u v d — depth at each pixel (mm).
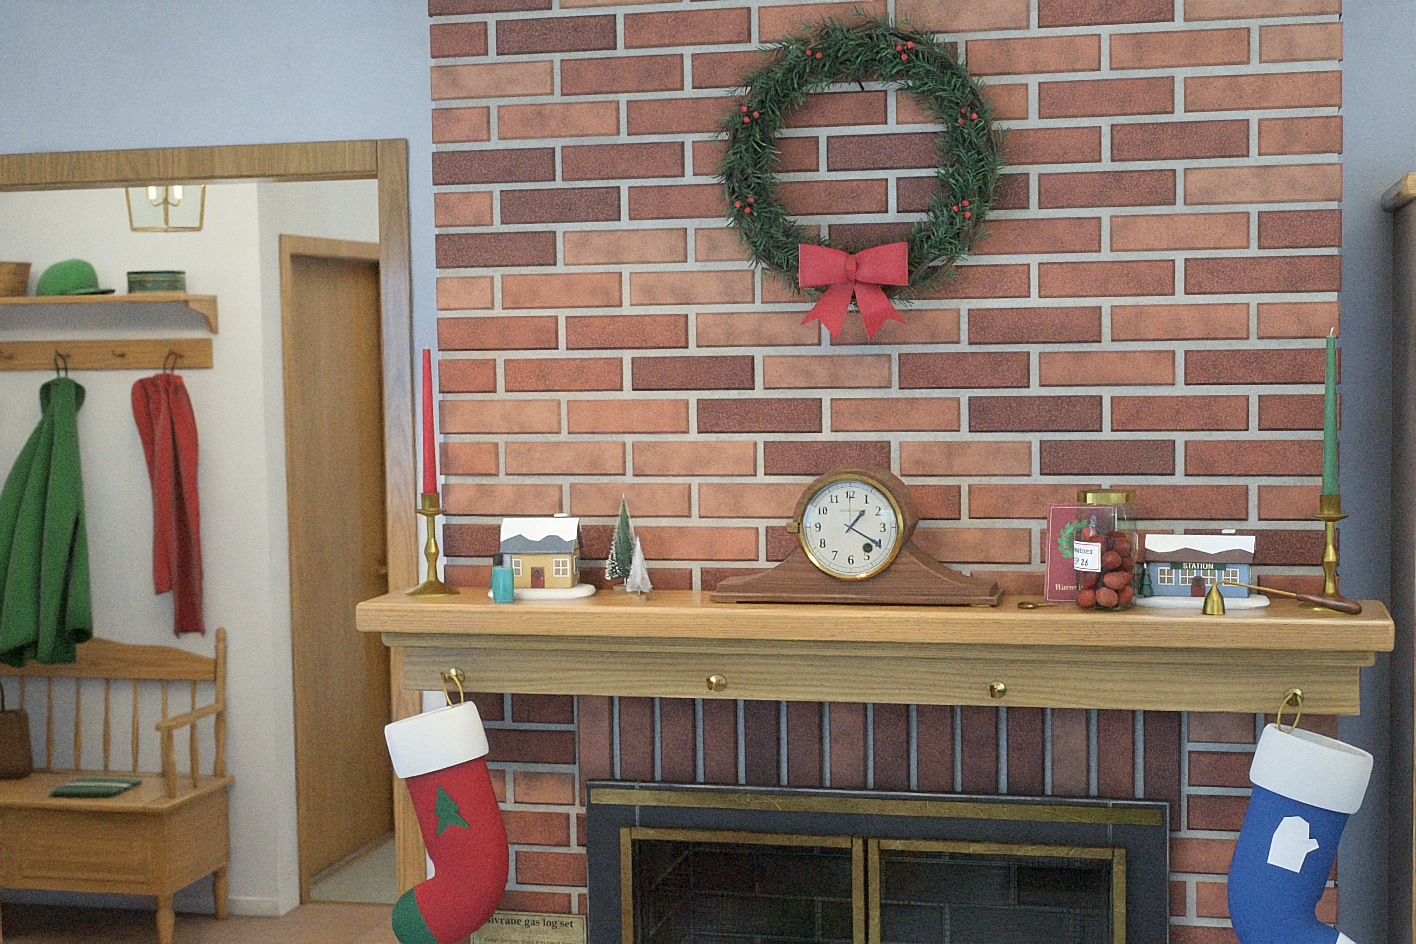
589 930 3356
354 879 6844
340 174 3842
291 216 6486
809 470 3246
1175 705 3016
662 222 3278
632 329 3295
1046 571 3086
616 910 3342
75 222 6405
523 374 3346
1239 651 2946
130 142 3937
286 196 6451
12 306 6477
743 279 3249
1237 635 2900
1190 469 3109
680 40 3243
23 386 6489
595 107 3283
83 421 6449
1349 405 3452
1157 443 3118
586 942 3388
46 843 6107
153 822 6022
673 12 3244
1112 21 3089
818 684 3139
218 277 6306
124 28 3923
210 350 6314
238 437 6330
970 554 3196
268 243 6330
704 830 3278
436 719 3207
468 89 3330
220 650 6361
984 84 3087
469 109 3334
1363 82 3410
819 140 3210
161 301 6217
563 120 3297
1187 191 3080
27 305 6465
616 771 3364
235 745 6409
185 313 6340
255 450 6319
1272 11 3033
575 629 3128
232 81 3879
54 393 6371
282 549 6427
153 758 6478
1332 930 2947
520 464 3355
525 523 3263
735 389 3268
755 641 3112
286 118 3859
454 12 3328
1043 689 3059
